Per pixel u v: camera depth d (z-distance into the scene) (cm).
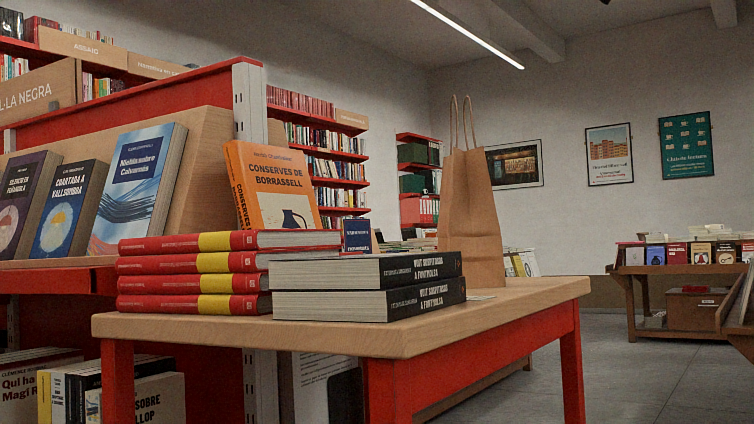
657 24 718.3
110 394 77.3
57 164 119.7
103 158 112.4
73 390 84.6
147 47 482.3
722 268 488.7
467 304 68.1
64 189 110.1
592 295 753.6
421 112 862.4
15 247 112.3
